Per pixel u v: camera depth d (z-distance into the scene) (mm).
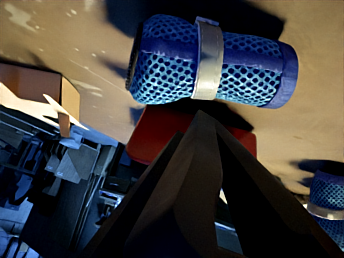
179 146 89
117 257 84
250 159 92
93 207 4748
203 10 153
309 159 320
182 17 163
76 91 324
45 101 288
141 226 56
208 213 51
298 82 190
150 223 52
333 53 155
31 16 210
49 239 5262
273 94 146
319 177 312
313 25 141
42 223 5706
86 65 261
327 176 304
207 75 136
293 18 141
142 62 143
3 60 310
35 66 300
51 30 220
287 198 77
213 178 59
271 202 76
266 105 154
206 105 266
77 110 319
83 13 188
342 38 144
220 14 153
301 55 164
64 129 295
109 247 84
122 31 194
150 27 144
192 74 140
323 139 261
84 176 4635
